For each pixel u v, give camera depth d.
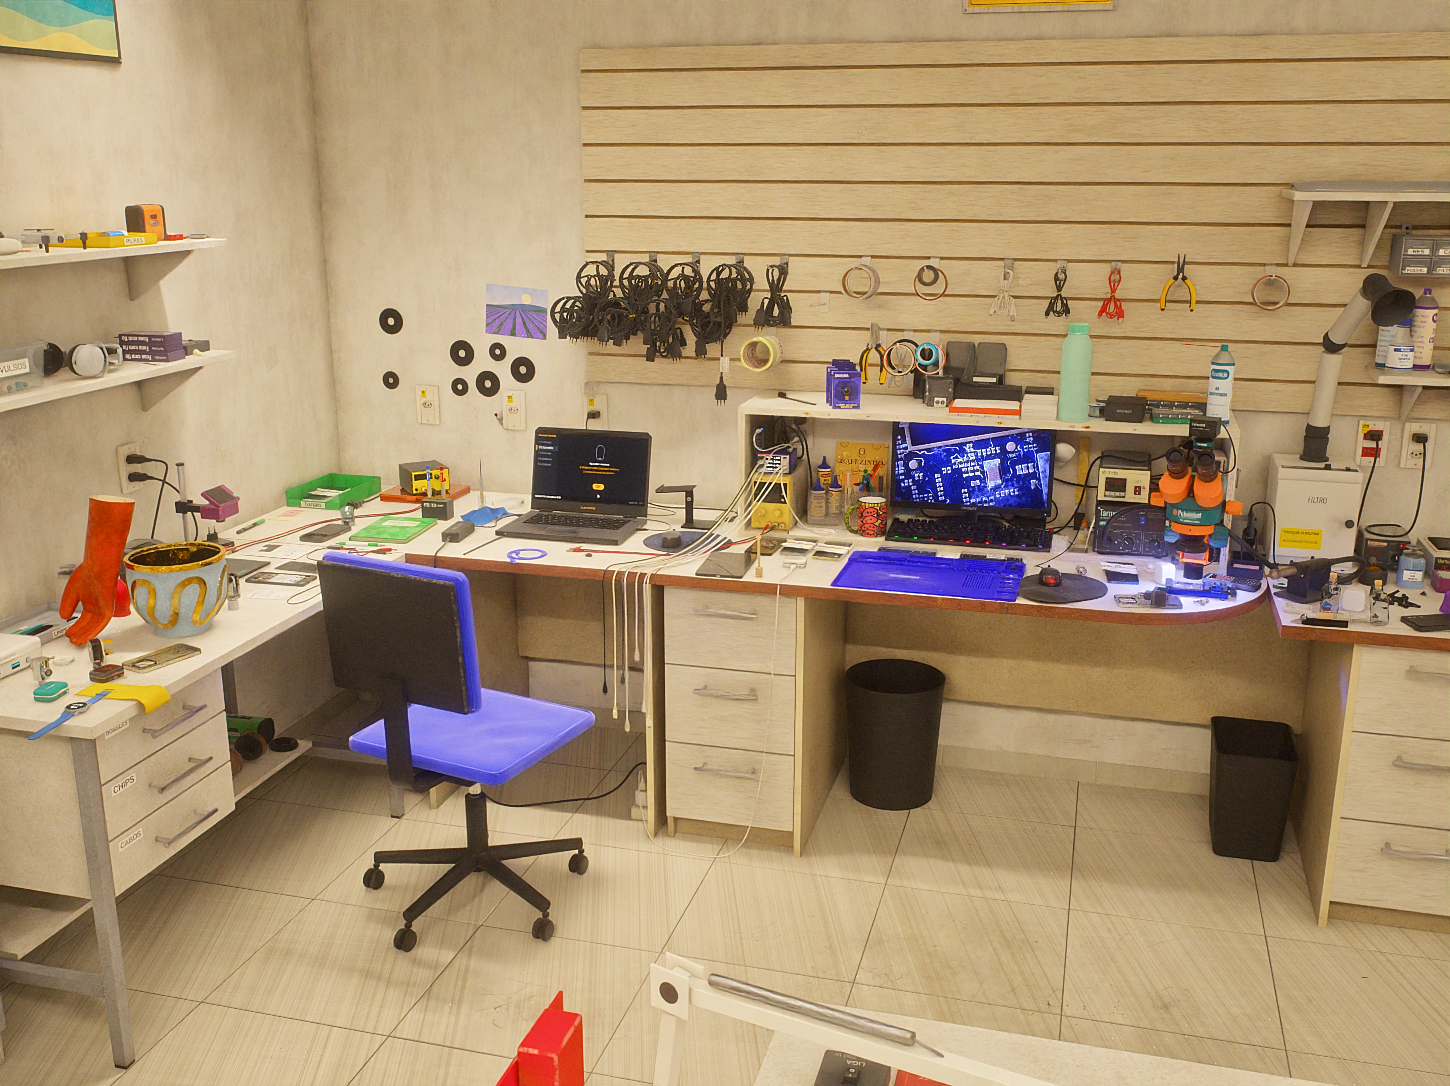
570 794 4.030
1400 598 3.272
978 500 3.826
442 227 4.200
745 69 3.836
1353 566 3.596
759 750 3.617
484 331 4.251
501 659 4.295
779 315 3.817
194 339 3.739
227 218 3.840
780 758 3.607
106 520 2.959
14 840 2.778
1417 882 3.250
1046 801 3.988
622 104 3.939
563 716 3.405
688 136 3.912
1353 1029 2.949
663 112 3.914
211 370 3.820
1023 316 3.795
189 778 2.946
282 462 4.183
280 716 4.271
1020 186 3.710
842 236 3.869
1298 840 3.724
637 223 4.016
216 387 3.847
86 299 3.335
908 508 3.964
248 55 3.878
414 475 4.217
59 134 3.212
